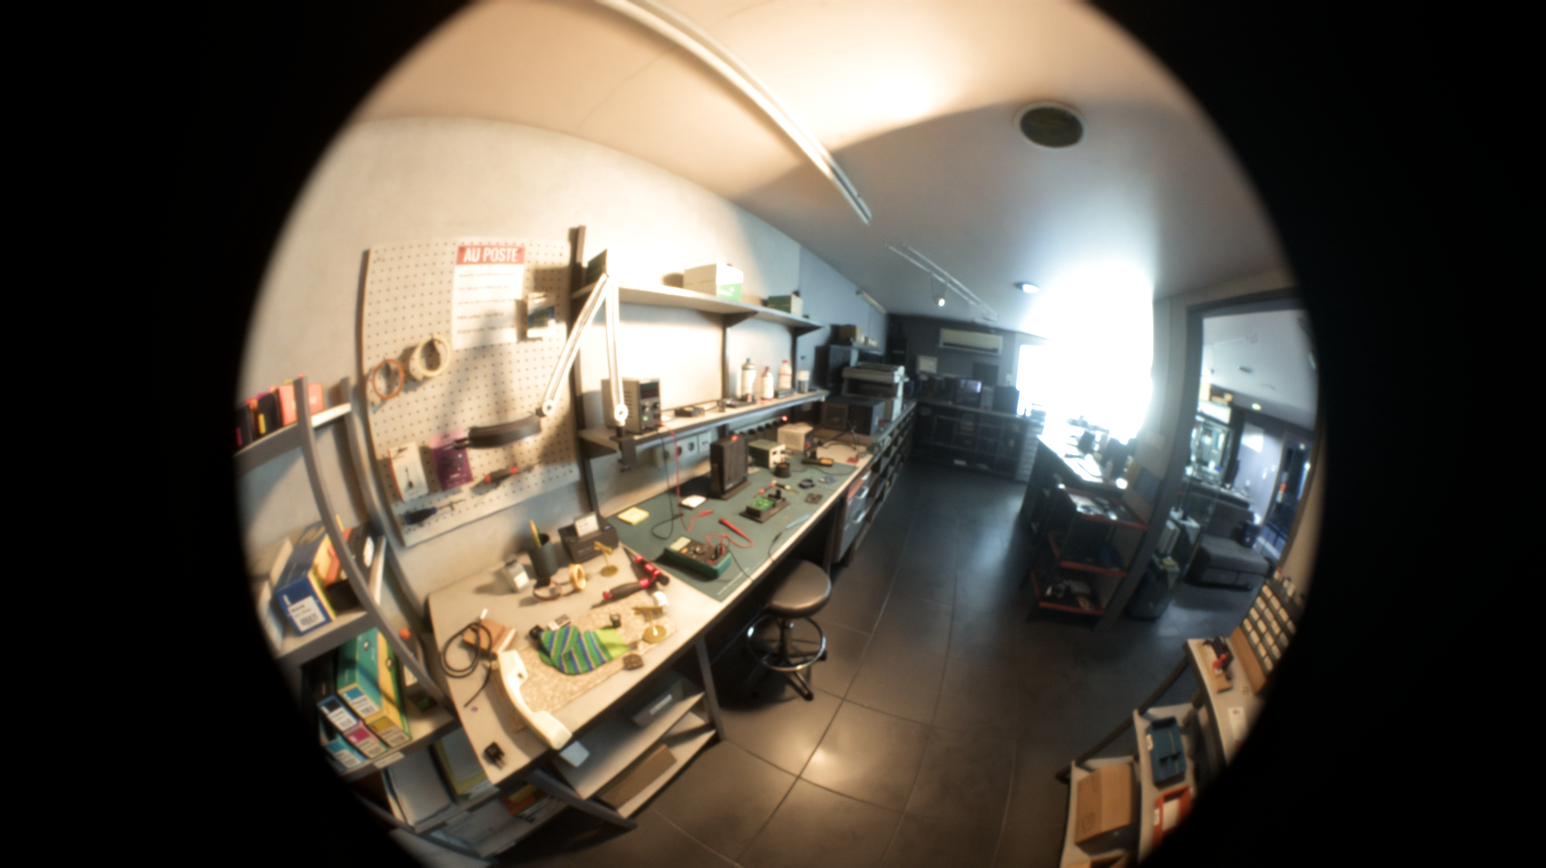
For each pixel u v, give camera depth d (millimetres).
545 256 596
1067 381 3420
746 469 1274
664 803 597
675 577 727
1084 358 3153
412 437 389
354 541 190
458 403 495
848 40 241
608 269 588
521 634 448
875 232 1440
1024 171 536
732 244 1264
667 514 1025
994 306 2583
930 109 425
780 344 1821
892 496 3300
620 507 1045
